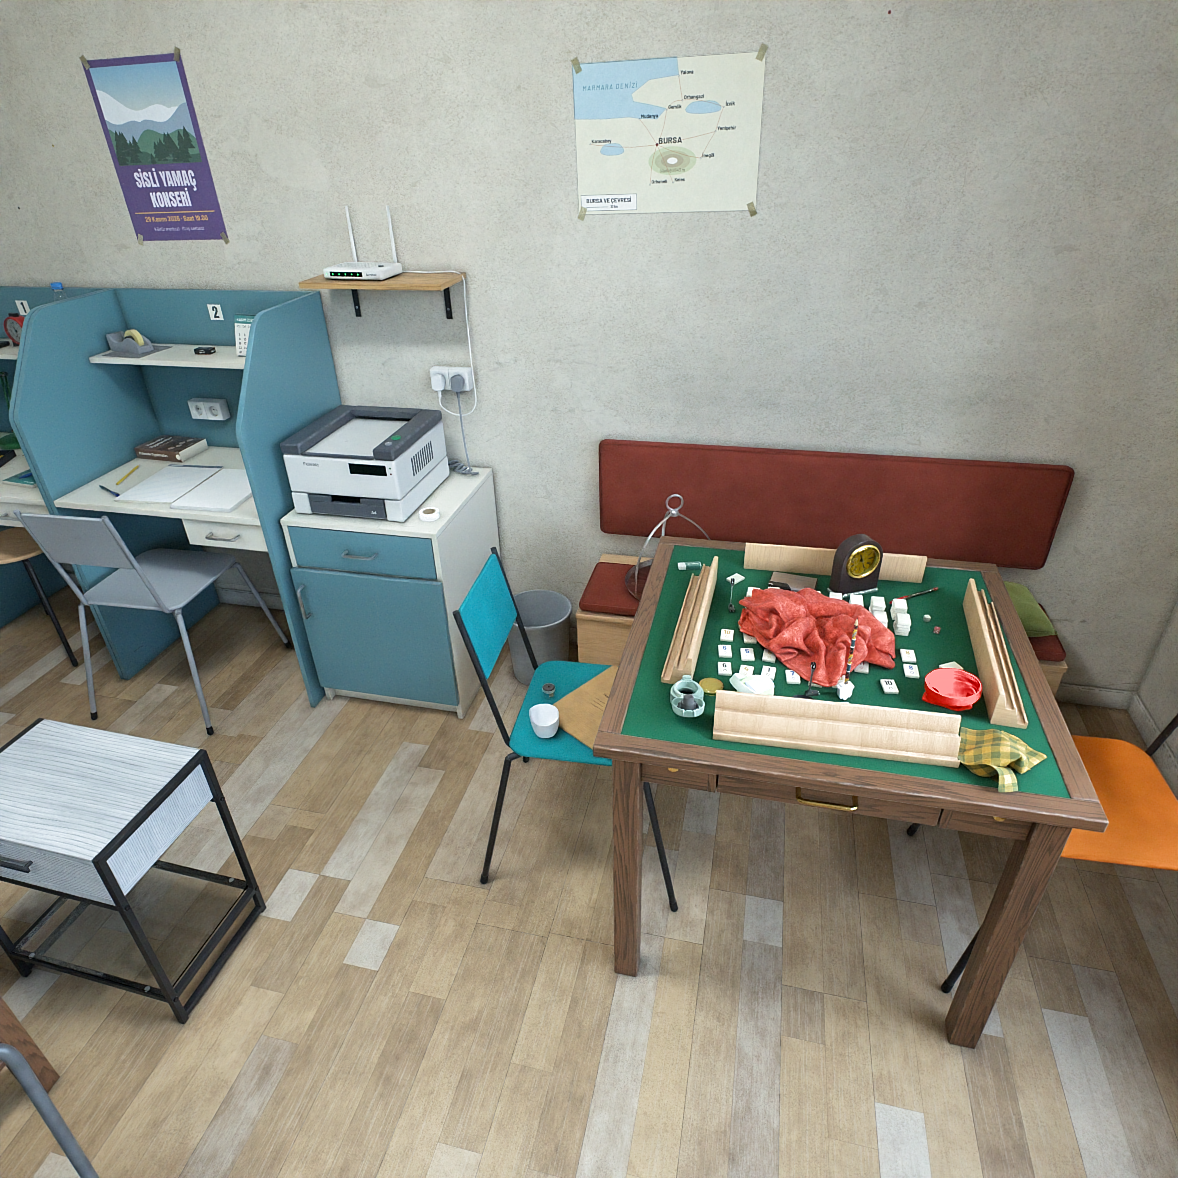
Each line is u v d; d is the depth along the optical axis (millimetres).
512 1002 1780
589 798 2308
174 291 2594
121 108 2351
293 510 2424
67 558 2352
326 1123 1575
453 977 1836
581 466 2603
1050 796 1288
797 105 1943
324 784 2390
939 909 1953
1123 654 2488
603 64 1996
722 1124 1552
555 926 1944
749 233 2118
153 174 2434
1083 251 1958
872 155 1960
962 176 1938
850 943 1880
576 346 2396
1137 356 2049
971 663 1606
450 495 2486
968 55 1815
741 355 2291
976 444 2262
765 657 1634
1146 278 1956
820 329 2202
